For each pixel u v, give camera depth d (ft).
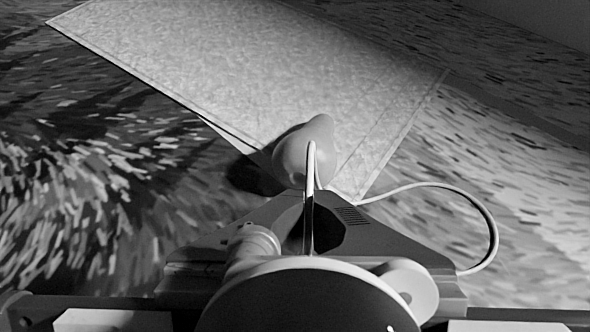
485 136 1.397
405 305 0.240
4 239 1.097
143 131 1.377
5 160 1.279
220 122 1.396
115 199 1.191
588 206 1.212
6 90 1.501
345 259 0.263
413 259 0.338
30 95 1.485
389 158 1.316
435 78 1.585
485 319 0.290
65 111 1.433
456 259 1.088
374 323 0.184
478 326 0.279
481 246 1.115
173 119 1.418
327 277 0.216
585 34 1.691
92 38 1.714
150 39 1.719
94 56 1.651
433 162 1.313
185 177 1.251
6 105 1.447
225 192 1.217
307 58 1.653
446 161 1.317
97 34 1.735
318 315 0.179
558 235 1.143
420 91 1.531
